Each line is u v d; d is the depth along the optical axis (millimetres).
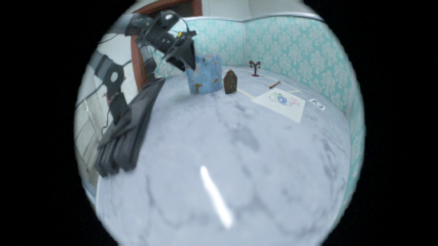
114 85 121
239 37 882
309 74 441
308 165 111
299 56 448
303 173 105
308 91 401
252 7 774
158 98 391
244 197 101
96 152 506
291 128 180
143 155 154
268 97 296
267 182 110
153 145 173
